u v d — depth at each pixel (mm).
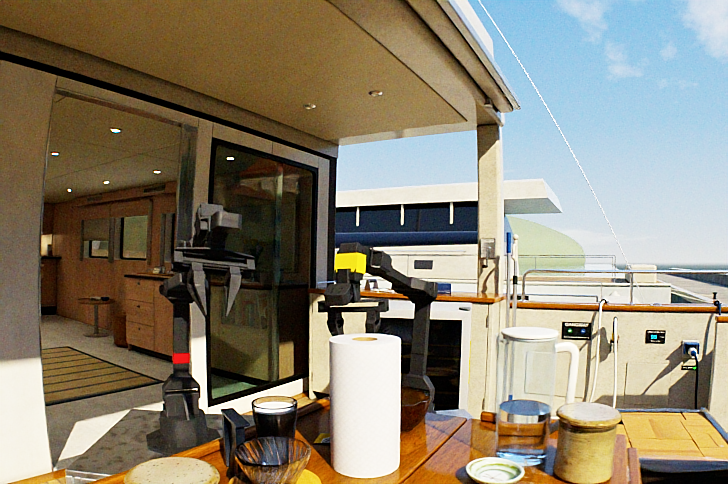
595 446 630
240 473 641
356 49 2092
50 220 6820
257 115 3136
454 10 1815
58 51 1840
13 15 1489
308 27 1868
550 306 2945
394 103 2869
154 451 1021
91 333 5320
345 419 717
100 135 2888
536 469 710
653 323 2603
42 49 1764
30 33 1664
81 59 1956
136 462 945
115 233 5696
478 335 2764
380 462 710
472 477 655
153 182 4941
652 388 2567
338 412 727
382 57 2178
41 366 1783
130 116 2513
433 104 2864
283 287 3687
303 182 4061
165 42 1933
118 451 989
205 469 481
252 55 2140
